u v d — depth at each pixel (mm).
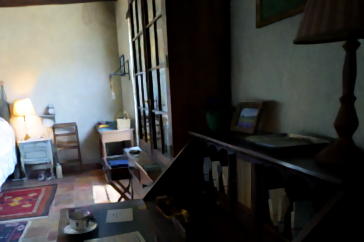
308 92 1177
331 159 822
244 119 1461
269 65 1390
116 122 4886
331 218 739
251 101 1568
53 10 5437
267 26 1372
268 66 1398
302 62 1189
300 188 1000
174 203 1613
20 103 5381
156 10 2030
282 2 1252
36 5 4999
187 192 1732
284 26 1264
